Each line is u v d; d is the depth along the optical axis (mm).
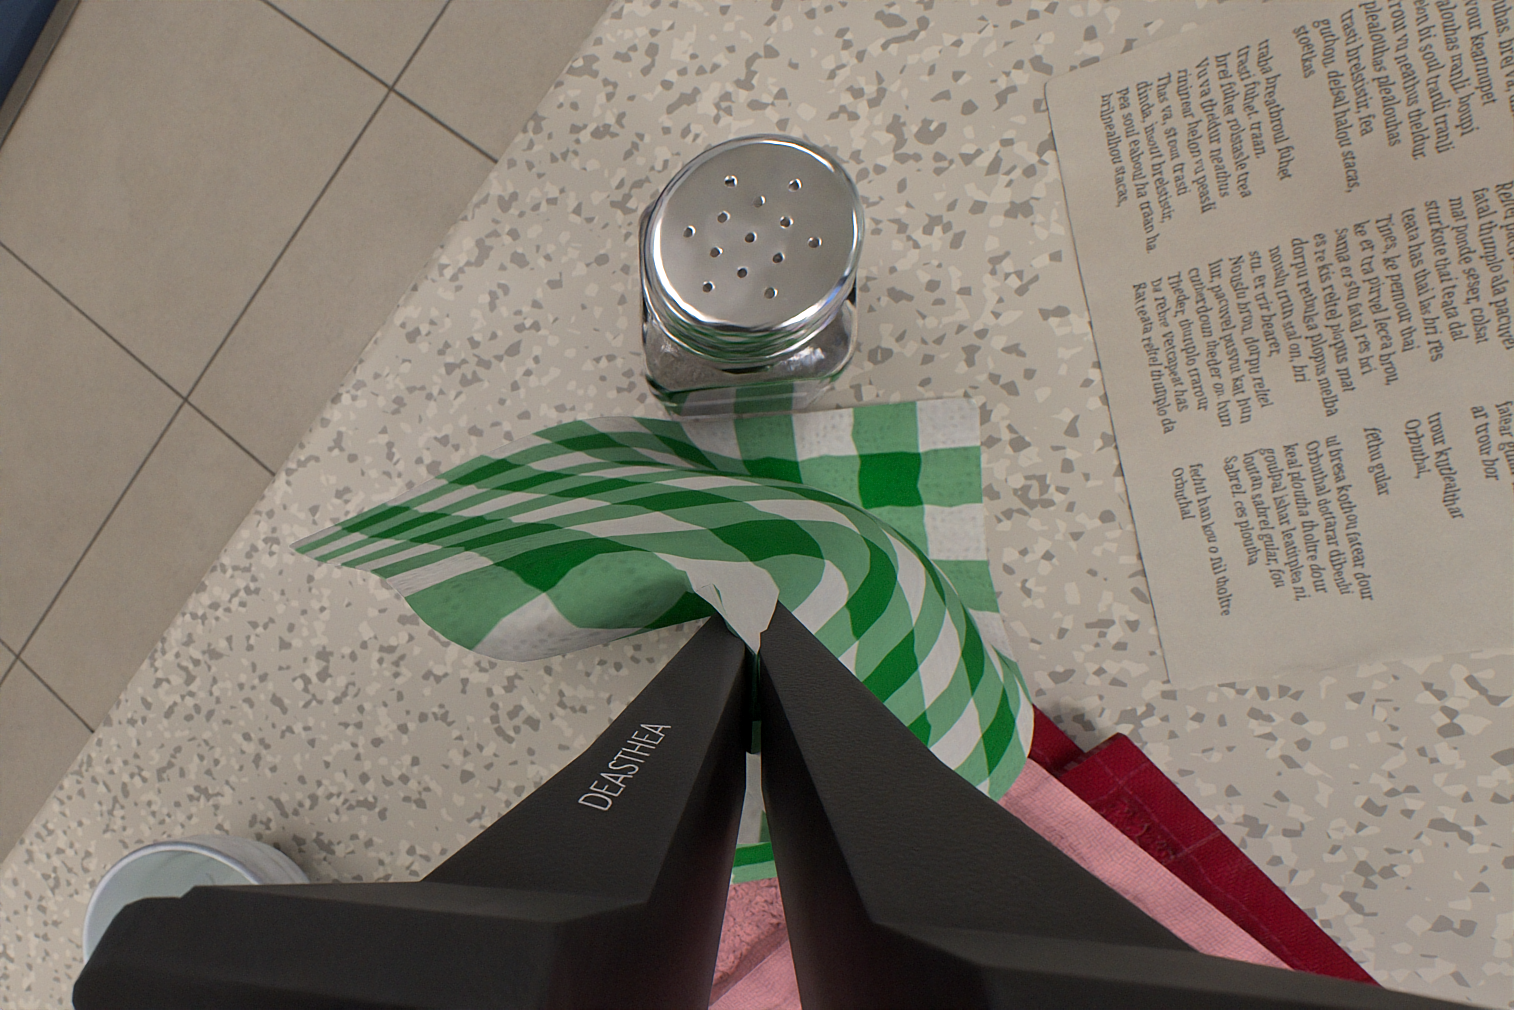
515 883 74
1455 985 229
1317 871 235
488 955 51
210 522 1353
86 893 361
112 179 1360
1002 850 68
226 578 329
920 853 69
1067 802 232
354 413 309
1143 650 242
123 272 1367
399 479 306
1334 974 224
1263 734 236
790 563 118
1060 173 240
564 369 285
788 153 172
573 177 279
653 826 78
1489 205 215
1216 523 235
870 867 69
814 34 255
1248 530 233
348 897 59
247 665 330
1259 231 228
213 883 328
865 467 259
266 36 1263
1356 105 220
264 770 331
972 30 243
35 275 1418
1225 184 229
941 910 64
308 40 1244
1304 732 233
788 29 257
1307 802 234
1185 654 239
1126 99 234
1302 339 227
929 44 247
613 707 289
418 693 310
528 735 298
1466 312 217
